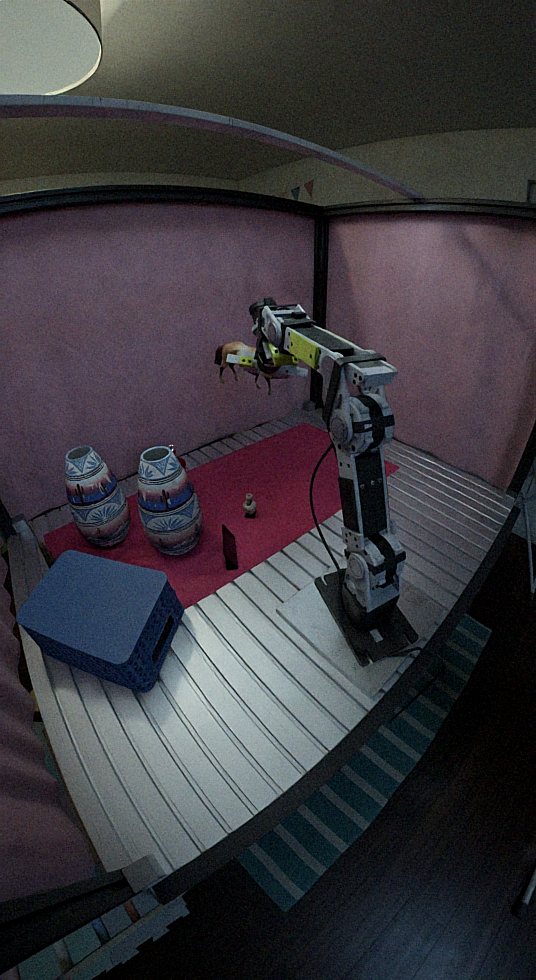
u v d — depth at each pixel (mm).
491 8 326
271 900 531
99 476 667
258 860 641
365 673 487
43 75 416
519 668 1147
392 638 530
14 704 364
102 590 518
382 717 435
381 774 877
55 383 749
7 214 456
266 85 892
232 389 1160
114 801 311
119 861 239
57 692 454
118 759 368
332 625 571
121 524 736
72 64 412
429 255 819
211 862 256
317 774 367
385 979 313
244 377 1161
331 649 530
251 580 685
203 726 429
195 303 915
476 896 454
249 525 829
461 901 453
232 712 451
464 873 524
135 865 223
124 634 451
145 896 506
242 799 342
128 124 1104
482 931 365
